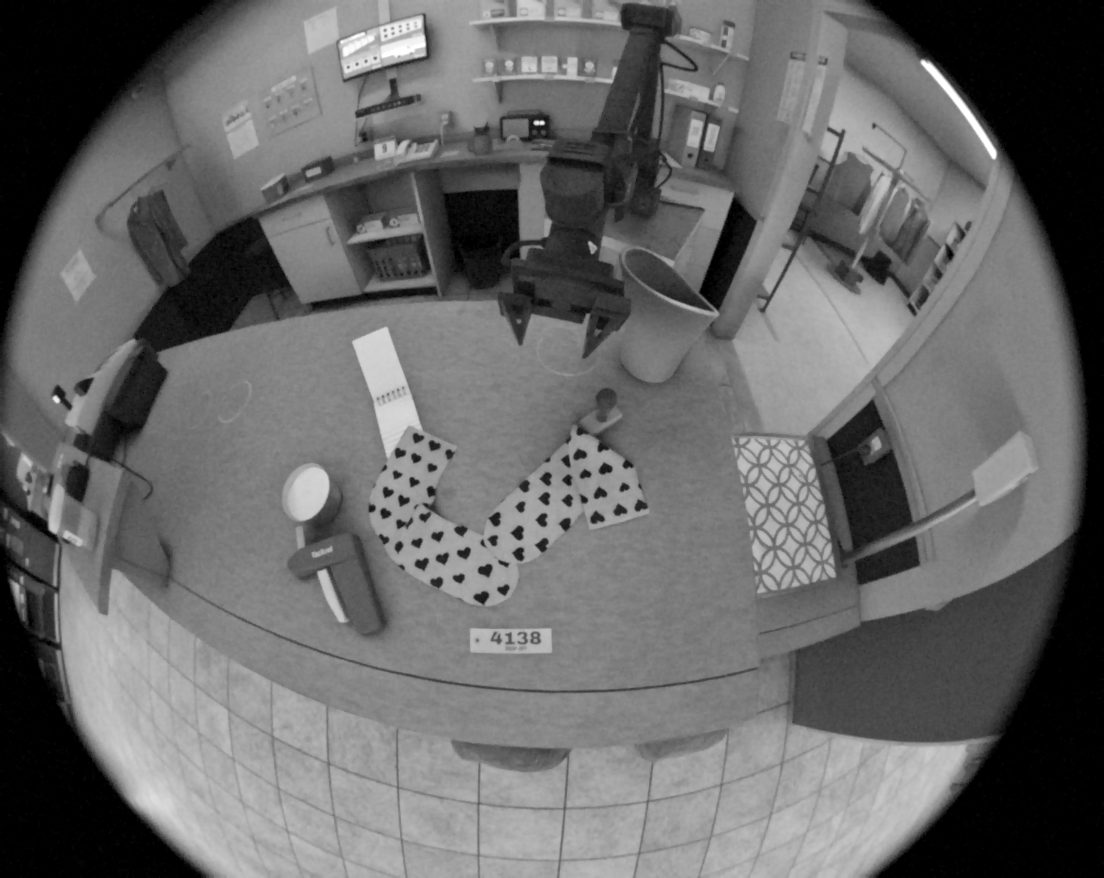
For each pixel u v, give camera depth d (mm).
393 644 326
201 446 447
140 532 271
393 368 476
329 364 529
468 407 481
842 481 846
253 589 339
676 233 689
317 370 523
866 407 738
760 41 534
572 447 435
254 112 844
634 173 303
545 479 426
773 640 651
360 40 650
